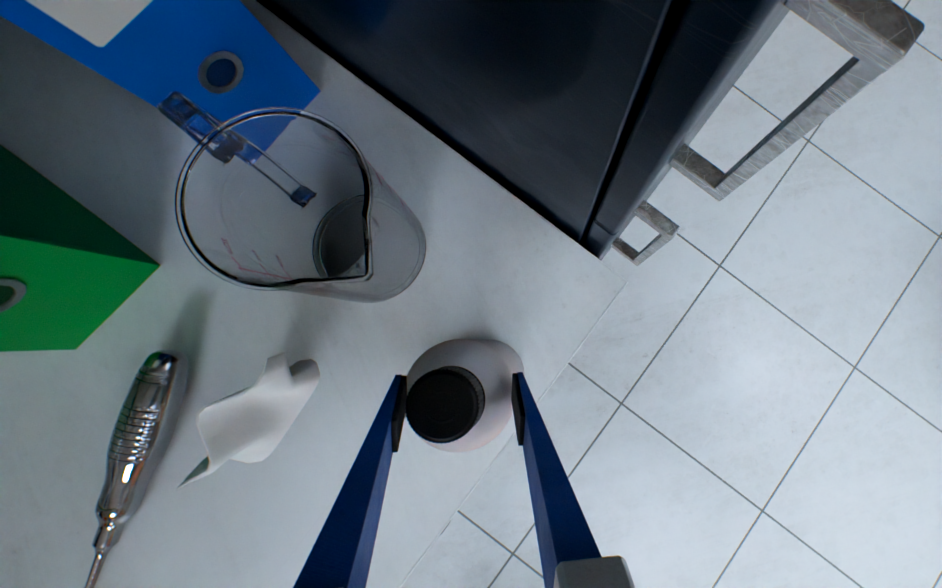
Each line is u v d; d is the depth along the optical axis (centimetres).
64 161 34.8
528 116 22.3
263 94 32.2
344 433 33.6
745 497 122.2
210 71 28.1
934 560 122.9
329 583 11.0
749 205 132.0
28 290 27.8
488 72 20.9
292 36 37.0
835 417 126.0
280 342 34.1
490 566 116.7
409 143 36.4
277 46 30.8
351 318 34.6
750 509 121.9
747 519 121.5
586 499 120.0
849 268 131.4
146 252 34.4
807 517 122.4
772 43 138.6
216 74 28.5
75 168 34.8
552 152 24.3
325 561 11.5
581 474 120.6
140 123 35.5
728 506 121.7
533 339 35.1
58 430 32.6
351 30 28.9
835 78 15.2
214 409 24.4
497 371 21.3
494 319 35.1
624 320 126.1
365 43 29.3
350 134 36.3
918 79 139.7
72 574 31.6
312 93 35.9
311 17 32.4
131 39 23.9
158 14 24.1
